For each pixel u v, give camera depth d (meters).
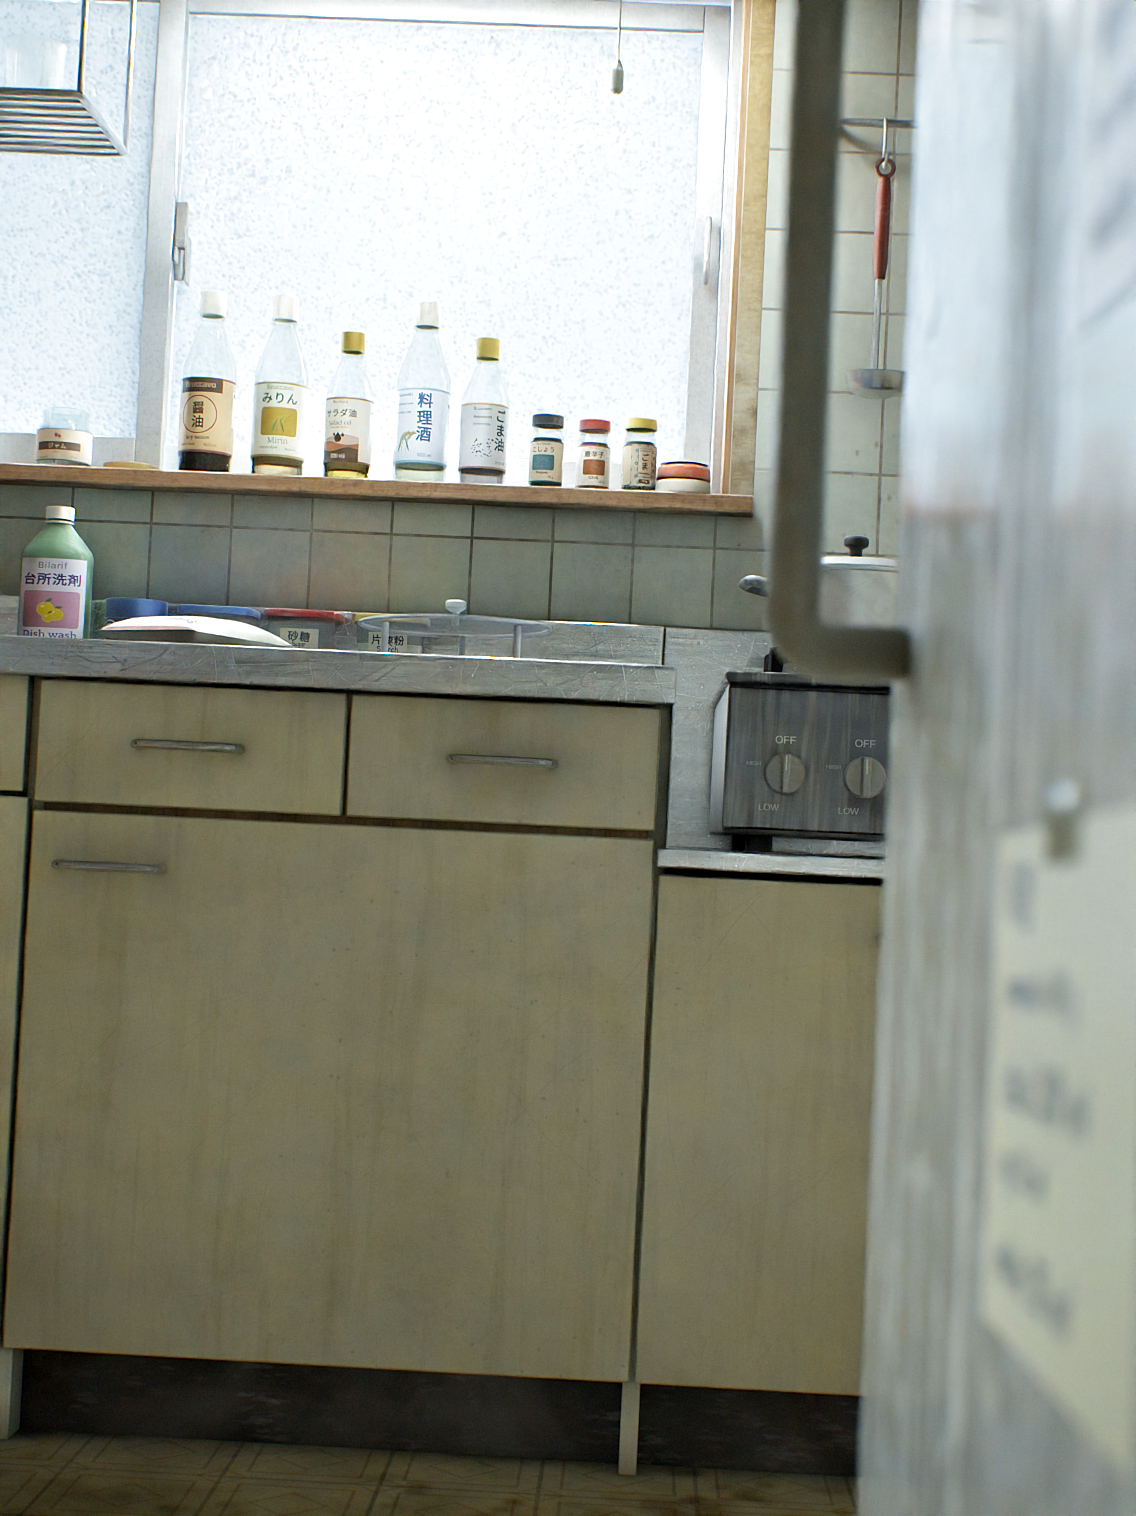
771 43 2.783
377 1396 2.255
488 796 2.216
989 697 0.528
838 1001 2.199
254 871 2.221
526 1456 2.248
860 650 0.698
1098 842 0.391
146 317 2.891
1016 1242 0.454
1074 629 0.426
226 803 2.224
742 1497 2.148
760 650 2.740
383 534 2.768
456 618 2.272
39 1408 2.264
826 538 2.751
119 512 2.779
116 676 2.217
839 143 0.710
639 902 2.208
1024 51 0.521
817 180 0.705
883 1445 0.665
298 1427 2.256
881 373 2.651
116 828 2.226
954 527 0.604
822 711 2.248
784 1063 2.198
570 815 2.213
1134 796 0.367
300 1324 2.202
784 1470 2.240
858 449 2.754
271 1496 2.079
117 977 2.221
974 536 0.565
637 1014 2.204
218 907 2.220
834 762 2.246
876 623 2.364
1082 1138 0.393
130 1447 2.218
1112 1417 0.359
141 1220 2.211
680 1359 2.190
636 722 2.215
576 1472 2.206
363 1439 2.254
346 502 2.771
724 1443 2.243
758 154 2.778
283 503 2.773
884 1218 0.690
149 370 2.888
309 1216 2.206
